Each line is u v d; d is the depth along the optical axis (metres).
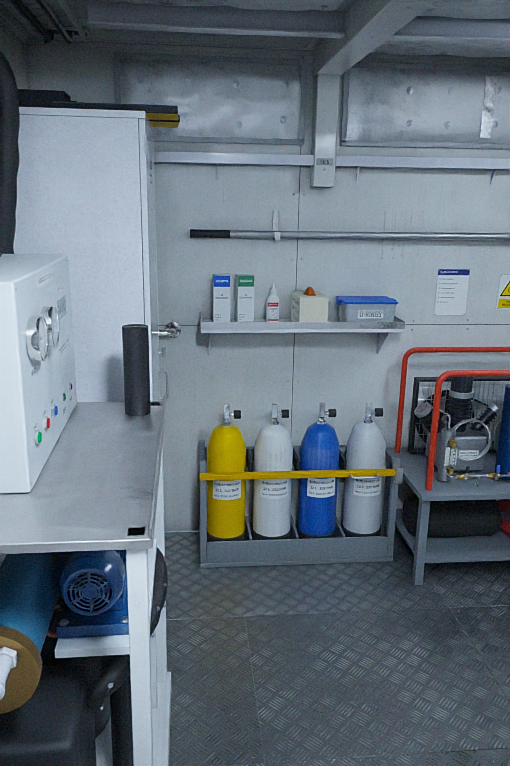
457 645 2.534
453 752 2.048
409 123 2.892
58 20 2.204
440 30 2.251
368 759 2.016
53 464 1.519
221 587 2.877
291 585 2.901
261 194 2.938
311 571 3.012
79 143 1.919
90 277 2.024
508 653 2.496
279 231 2.942
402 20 1.915
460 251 3.094
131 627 1.257
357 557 3.090
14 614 1.370
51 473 1.471
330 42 2.462
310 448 2.993
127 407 1.858
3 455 1.342
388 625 2.643
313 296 2.868
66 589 1.470
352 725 2.143
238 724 2.138
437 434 3.007
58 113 1.892
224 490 2.983
